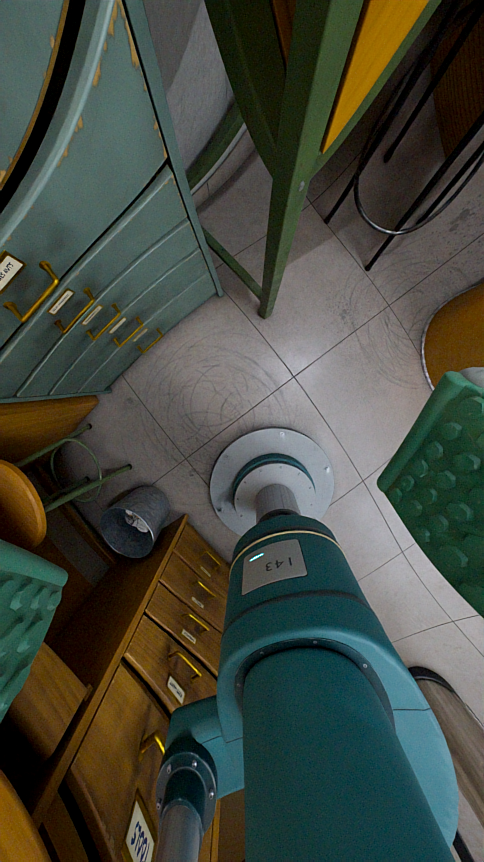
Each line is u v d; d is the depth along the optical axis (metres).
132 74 0.264
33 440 0.846
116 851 0.381
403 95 0.589
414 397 1.005
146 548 0.968
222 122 0.746
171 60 0.609
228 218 0.924
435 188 0.856
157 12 0.570
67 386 0.726
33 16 0.226
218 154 0.747
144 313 0.707
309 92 0.202
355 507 1.117
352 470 1.087
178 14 0.590
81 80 0.251
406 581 1.180
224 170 0.851
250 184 0.891
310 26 0.190
